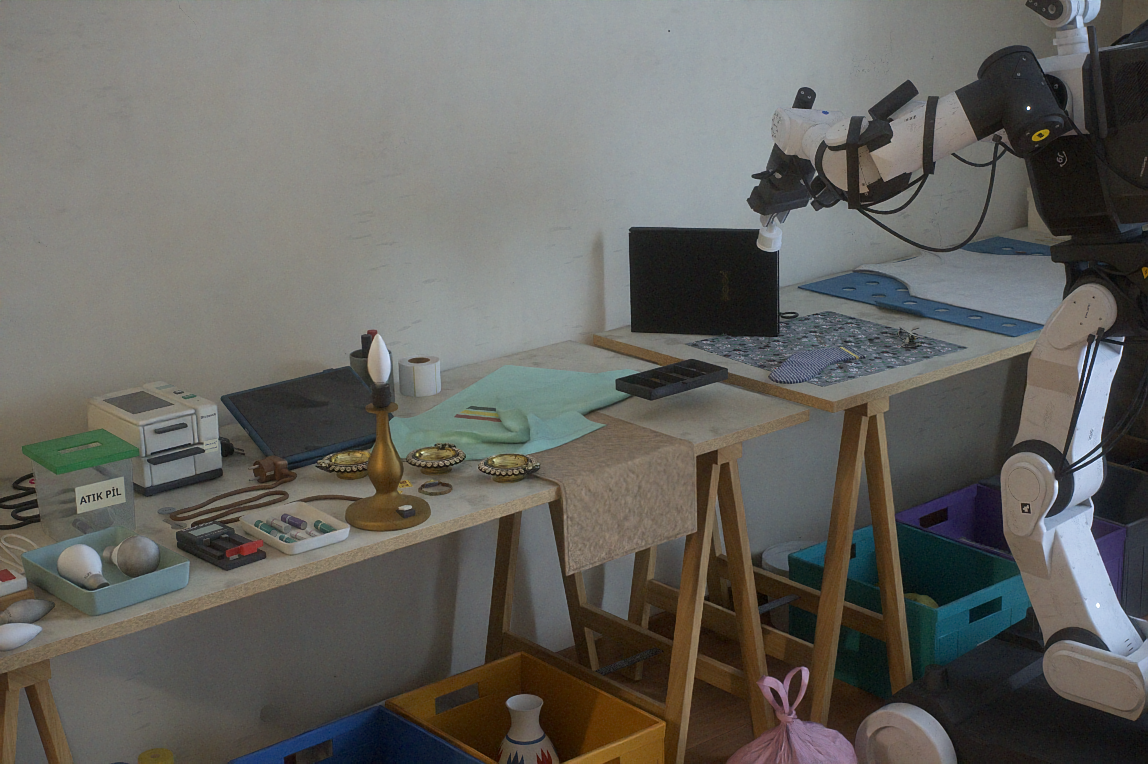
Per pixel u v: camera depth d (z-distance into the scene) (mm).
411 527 2925
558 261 3891
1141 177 3152
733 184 4169
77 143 3167
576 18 3795
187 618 3489
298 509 2982
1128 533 4259
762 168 4217
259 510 3015
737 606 3549
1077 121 3165
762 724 3630
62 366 3230
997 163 4747
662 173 4027
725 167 4143
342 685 3750
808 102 3458
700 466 3403
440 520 2950
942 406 4799
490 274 3784
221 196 3361
